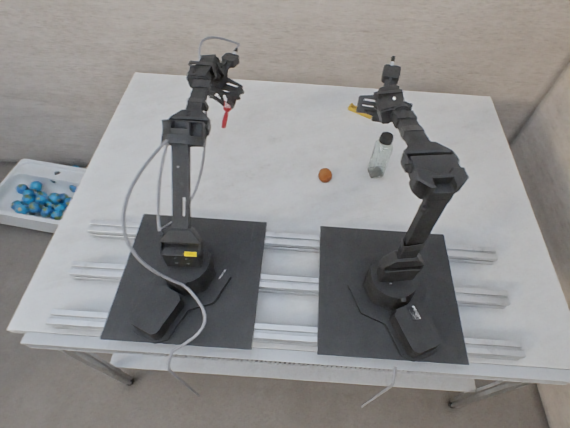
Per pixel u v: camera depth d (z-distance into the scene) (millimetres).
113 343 962
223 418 1633
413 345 885
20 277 1967
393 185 1291
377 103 877
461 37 1590
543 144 1803
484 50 1634
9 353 1752
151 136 1381
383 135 1170
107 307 1011
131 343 963
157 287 943
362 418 1653
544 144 1796
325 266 1054
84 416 1618
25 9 1571
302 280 1034
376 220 1205
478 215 1231
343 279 1033
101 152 1327
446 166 689
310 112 1488
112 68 1792
